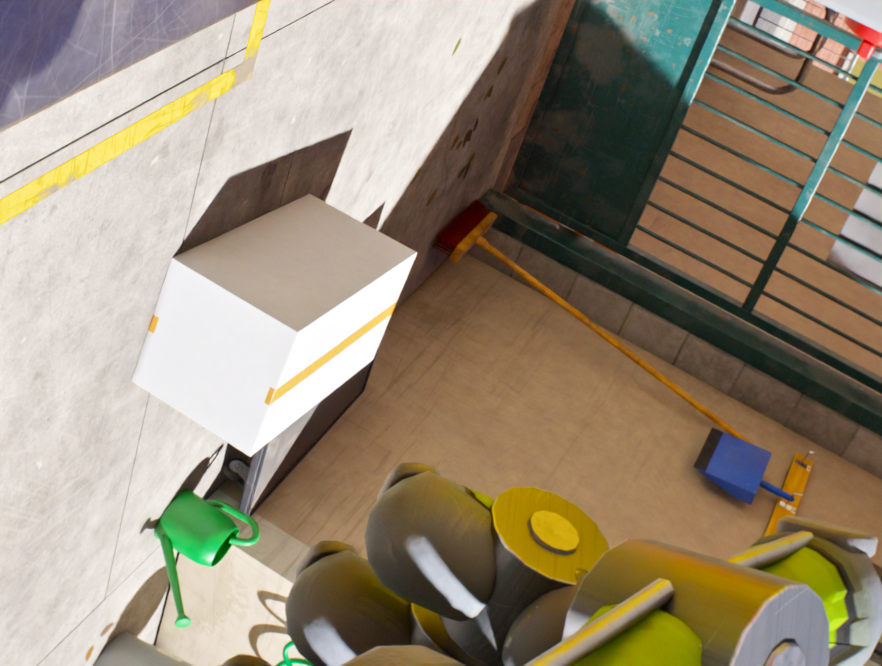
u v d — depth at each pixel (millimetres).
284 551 3479
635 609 108
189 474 3323
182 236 2569
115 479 2871
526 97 4714
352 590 156
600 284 4660
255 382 2547
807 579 120
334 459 3816
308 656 157
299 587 159
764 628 106
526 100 4743
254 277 2620
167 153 2334
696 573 113
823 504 4169
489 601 143
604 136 4549
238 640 3604
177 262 2568
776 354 4442
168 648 3788
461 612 144
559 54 4497
